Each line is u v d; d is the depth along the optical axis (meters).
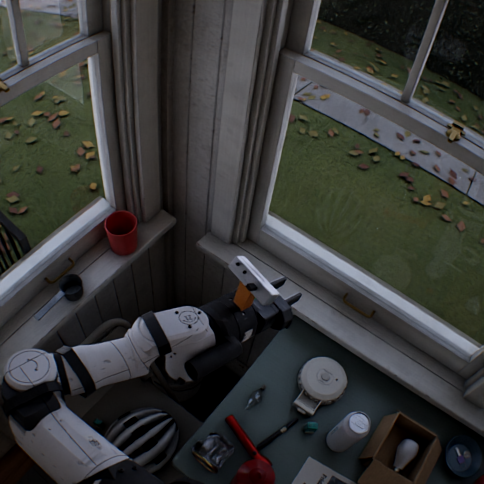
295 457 1.041
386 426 1.052
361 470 1.029
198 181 1.267
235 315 0.745
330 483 1.003
